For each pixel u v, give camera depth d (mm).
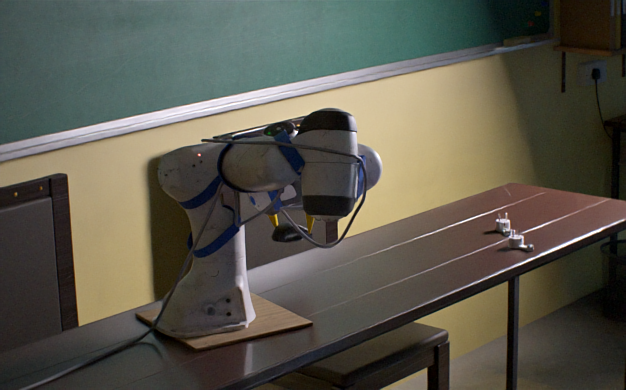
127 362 2828
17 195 3505
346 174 2708
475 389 5018
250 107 4299
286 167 2719
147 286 4088
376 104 4750
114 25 3824
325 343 2914
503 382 5073
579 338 5495
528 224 3768
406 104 4872
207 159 2914
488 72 5216
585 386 5000
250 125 4310
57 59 3695
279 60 4337
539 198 4040
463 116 5136
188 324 2960
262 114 4343
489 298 5445
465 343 5368
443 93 5024
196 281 2983
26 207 3521
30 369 2796
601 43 5404
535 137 5524
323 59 4488
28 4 3594
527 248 3516
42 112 3684
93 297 3938
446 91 5036
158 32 3949
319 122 2710
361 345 4113
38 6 3619
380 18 4671
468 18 5043
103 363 2824
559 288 5838
